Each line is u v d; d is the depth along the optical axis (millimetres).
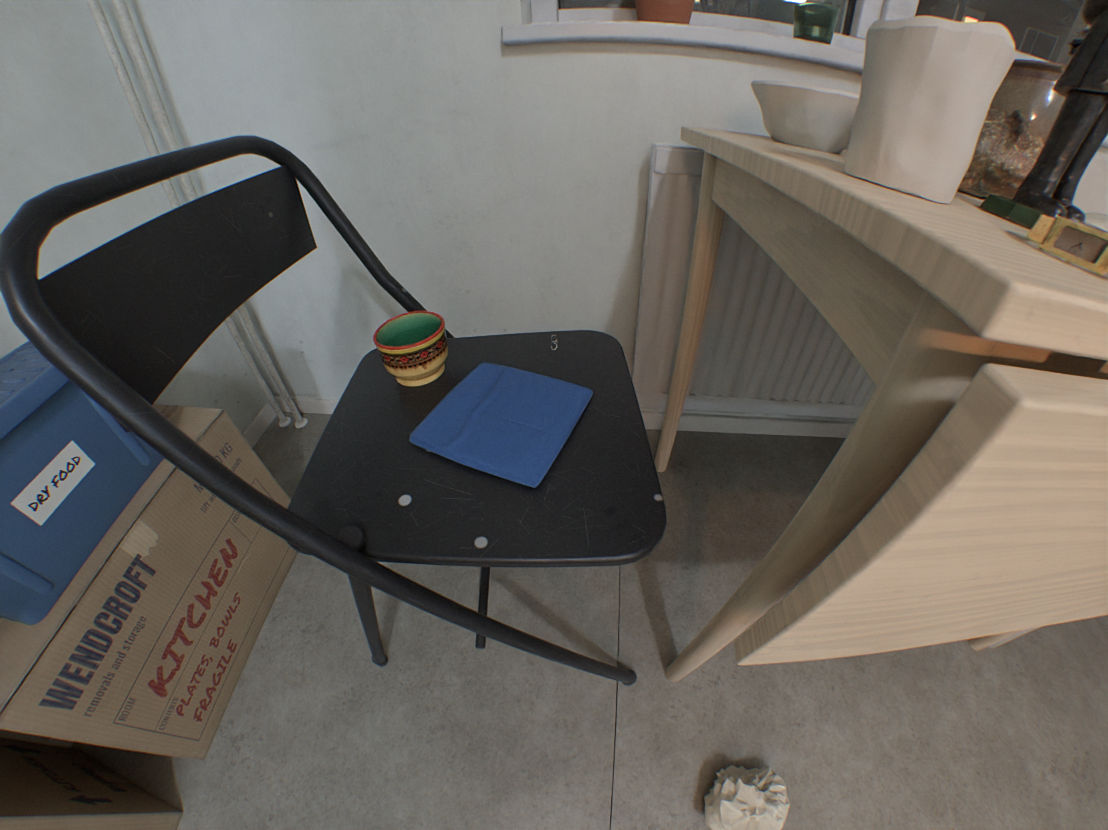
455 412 445
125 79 457
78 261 169
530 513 358
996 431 85
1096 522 109
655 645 657
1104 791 297
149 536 448
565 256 774
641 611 708
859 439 195
